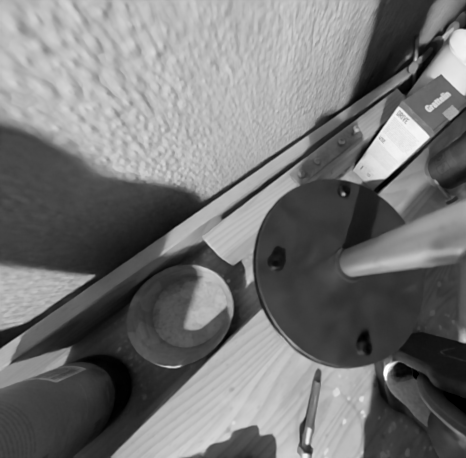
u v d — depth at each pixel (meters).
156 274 0.177
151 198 0.163
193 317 0.193
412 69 0.269
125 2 0.077
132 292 0.178
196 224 0.175
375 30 0.209
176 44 0.099
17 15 0.064
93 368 0.151
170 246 0.167
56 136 0.092
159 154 0.138
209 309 0.197
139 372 0.177
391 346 0.062
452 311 0.197
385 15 0.202
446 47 0.204
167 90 0.112
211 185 0.208
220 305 0.200
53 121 0.088
